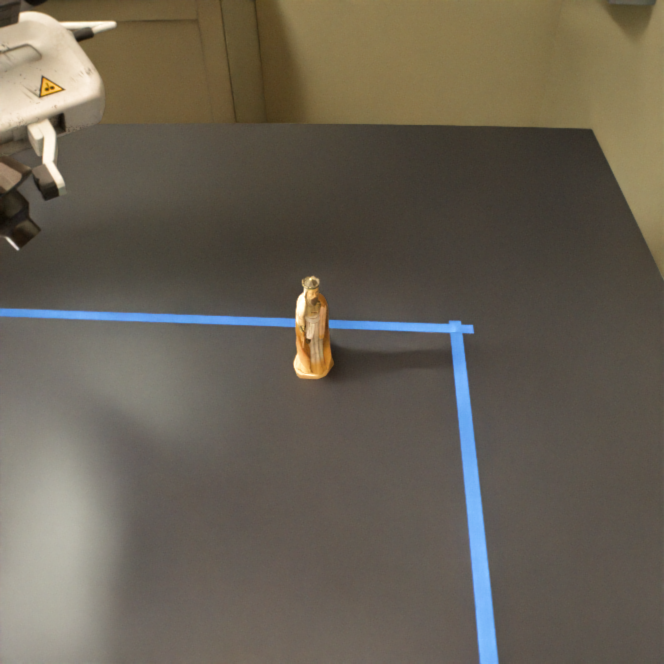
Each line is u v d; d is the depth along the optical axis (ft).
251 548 1.709
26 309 2.443
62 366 2.217
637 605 1.559
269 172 3.126
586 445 1.914
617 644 1.493
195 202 2.951
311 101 8.244
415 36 7.573
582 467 1.859
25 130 1.350
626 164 5.275
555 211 2.817
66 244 2.745
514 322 2.311
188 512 1.792
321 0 7.354
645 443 1.911
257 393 2.104
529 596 1.589
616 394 2.054
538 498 1.790
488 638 1.517
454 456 1.903
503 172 3.067
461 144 3.278
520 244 2.648
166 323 2.362
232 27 6.311
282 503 1.806
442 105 8.160
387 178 3.053
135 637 1.542
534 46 7.548
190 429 2.004
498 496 1.800
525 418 1.996
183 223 2.830
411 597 1.599
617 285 2.444
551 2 7.181
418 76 7.916
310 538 1.725
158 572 1.664
